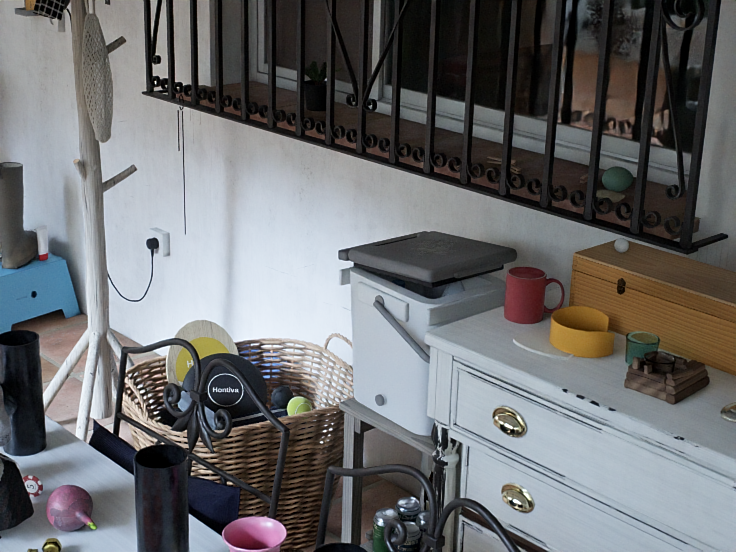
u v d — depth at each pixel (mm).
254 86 3953
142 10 4136
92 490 2057
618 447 2155
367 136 3199
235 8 3923
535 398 2278
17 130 4992
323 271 3707
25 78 4848
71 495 1909
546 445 2283
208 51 3906
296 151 3682
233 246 4031
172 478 1713
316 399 3468
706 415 2116
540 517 2395
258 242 3923
